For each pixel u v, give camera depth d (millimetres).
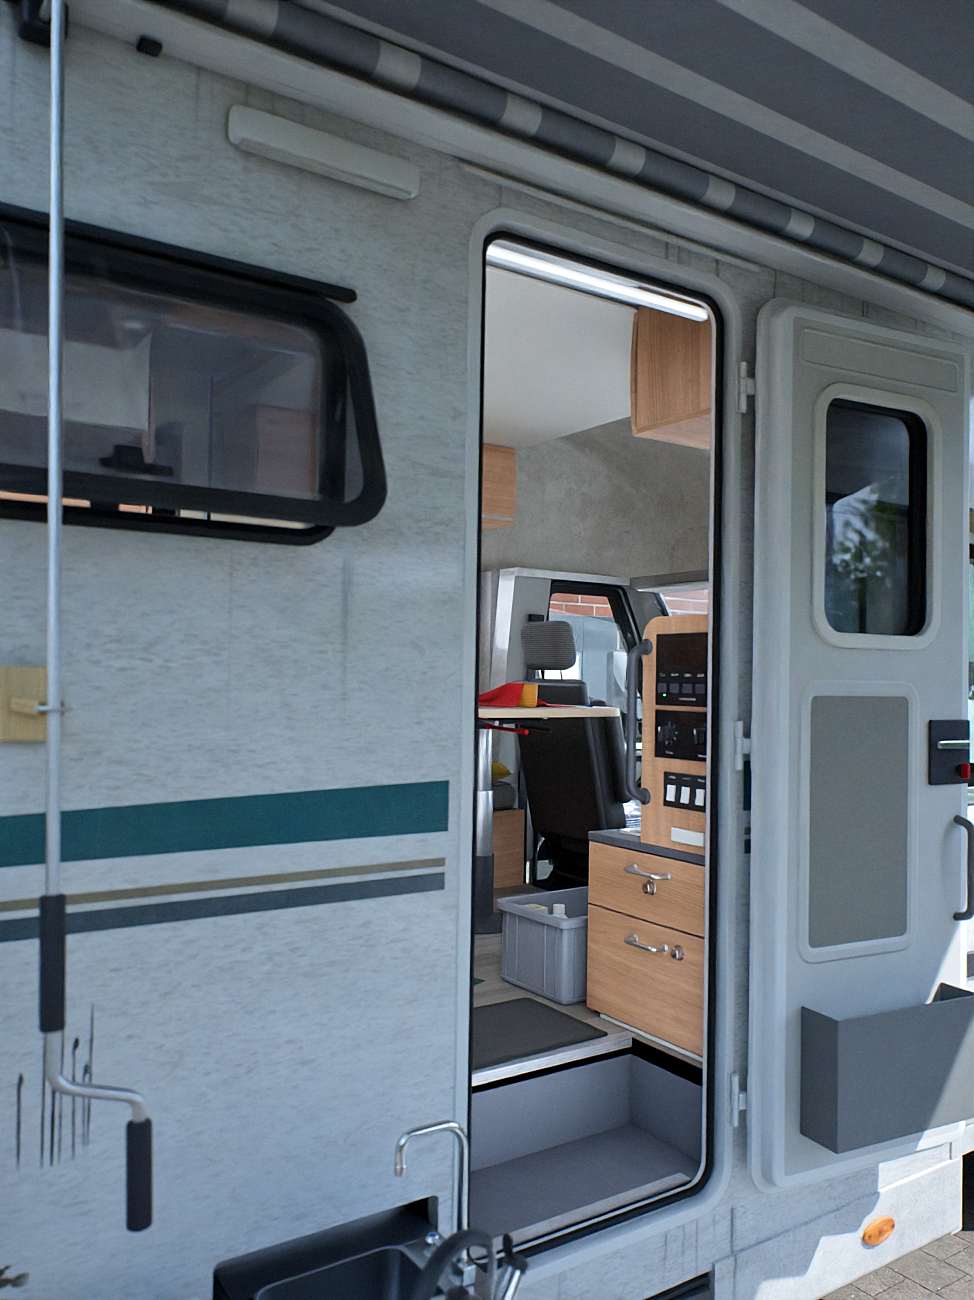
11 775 1358
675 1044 2282
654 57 1553
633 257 1980
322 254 1617
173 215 1485
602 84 1665
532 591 4293
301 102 1599
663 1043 2319
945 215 2080
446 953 1734
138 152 1458
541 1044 2296
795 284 2252
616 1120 2348
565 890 2941
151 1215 1165
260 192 1560
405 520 1697
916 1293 2813
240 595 1537
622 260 1979
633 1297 1961
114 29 1424
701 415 2363
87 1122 1408
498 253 1868
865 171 1899
